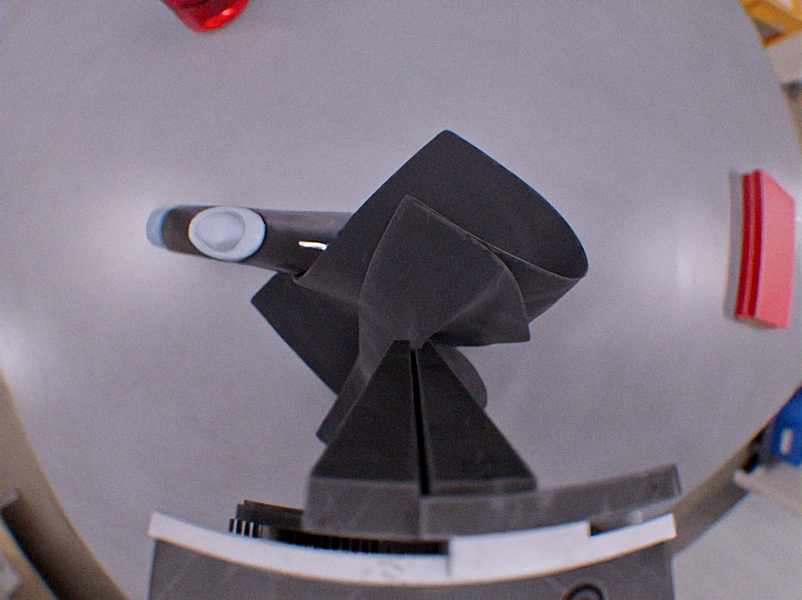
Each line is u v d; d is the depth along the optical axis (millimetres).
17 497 1008
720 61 253
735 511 1174
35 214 202
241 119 220
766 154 270
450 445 66
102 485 228
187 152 218
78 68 193
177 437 233
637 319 260
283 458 242
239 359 234
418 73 229
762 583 670
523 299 146
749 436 300
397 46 225
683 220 259
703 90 253
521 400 255
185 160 218
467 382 203
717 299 270
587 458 267
